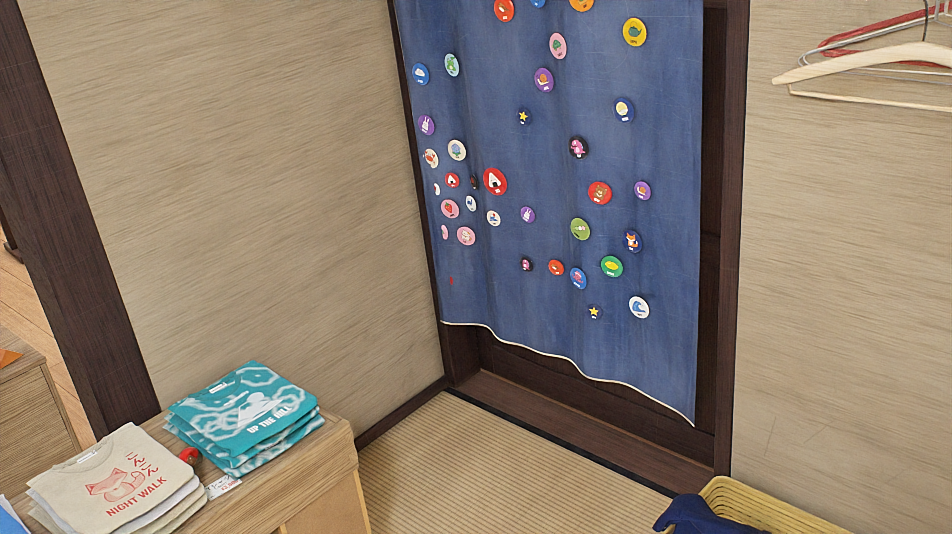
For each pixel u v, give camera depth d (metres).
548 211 2.132
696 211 1.808
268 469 1.760
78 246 1.774
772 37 1.571
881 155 1.527
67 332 1.820
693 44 1.657
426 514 2.294
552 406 2.634
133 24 1.749
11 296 3.723
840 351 1.752
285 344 2.254
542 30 1.907
